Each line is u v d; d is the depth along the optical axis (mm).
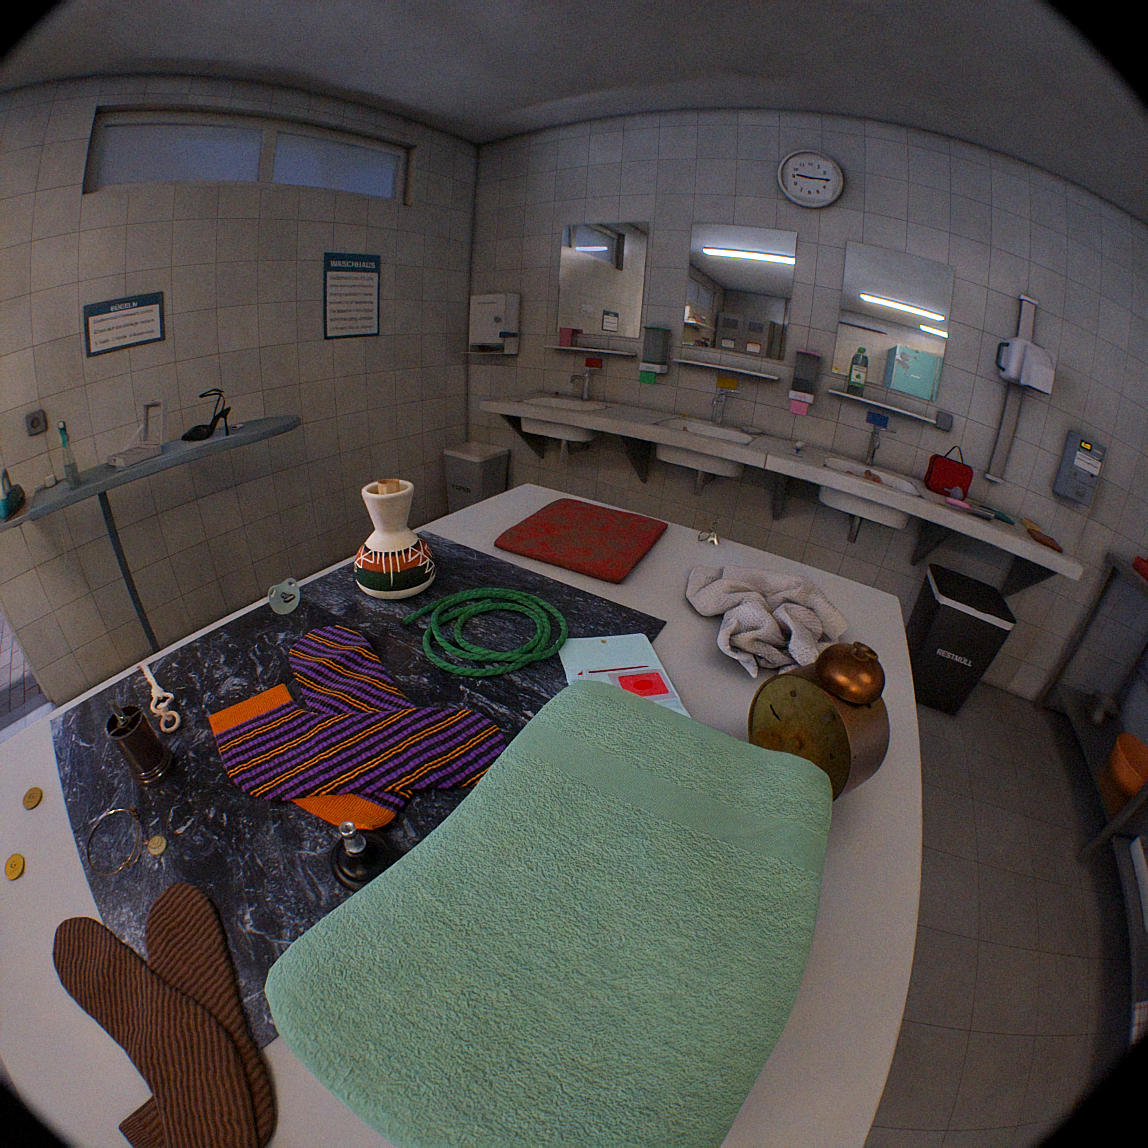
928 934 720
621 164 1730
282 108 1089
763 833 169
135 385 1190
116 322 1018
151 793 265
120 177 771
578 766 205
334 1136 95
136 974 132
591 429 2090
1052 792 996
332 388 2015
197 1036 116
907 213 1162
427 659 473
